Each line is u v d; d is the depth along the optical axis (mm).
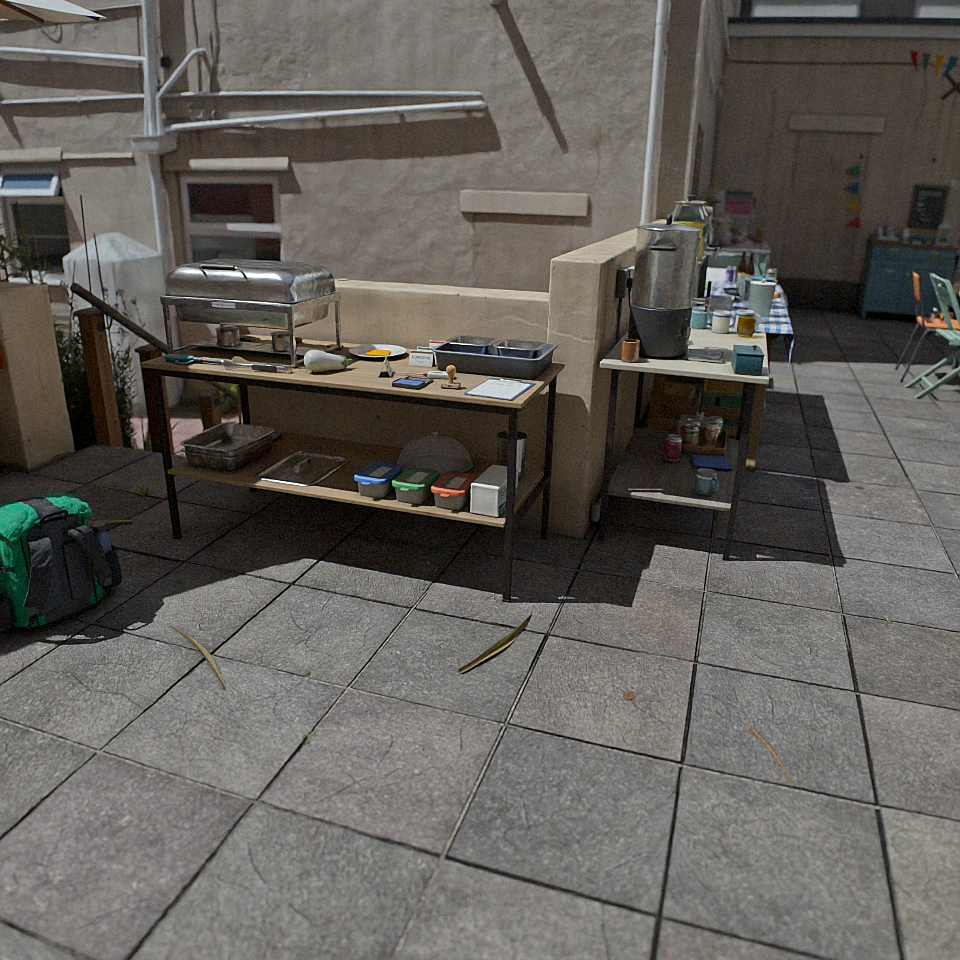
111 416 4072
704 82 6231
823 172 8674
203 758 1919
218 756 1928
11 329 3502
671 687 2238
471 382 2607
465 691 2205
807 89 8437
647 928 1498
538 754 1968
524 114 6101
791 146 8687
